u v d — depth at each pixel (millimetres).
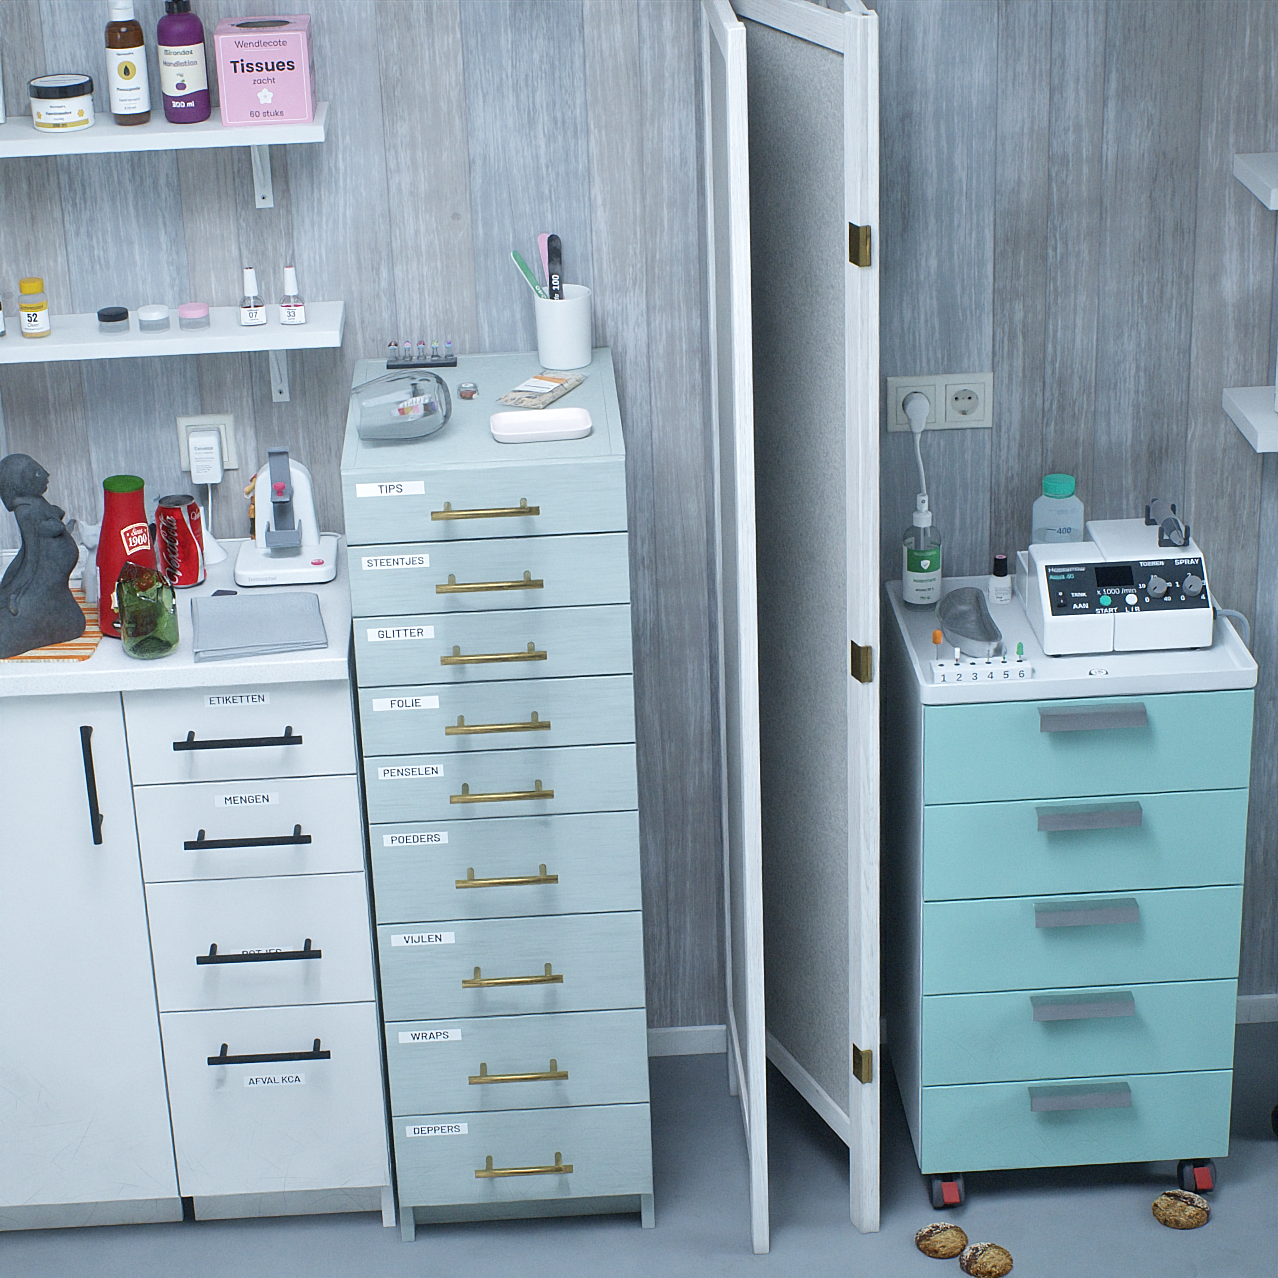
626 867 3749
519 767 3686
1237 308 4002
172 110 3729
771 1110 4266
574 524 3559
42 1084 3886
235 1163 3948
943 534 4116
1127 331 4008
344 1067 3896
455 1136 3900
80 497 4038
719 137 3594
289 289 3821
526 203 3901
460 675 3632
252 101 3699
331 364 3978
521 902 3763
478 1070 3860
